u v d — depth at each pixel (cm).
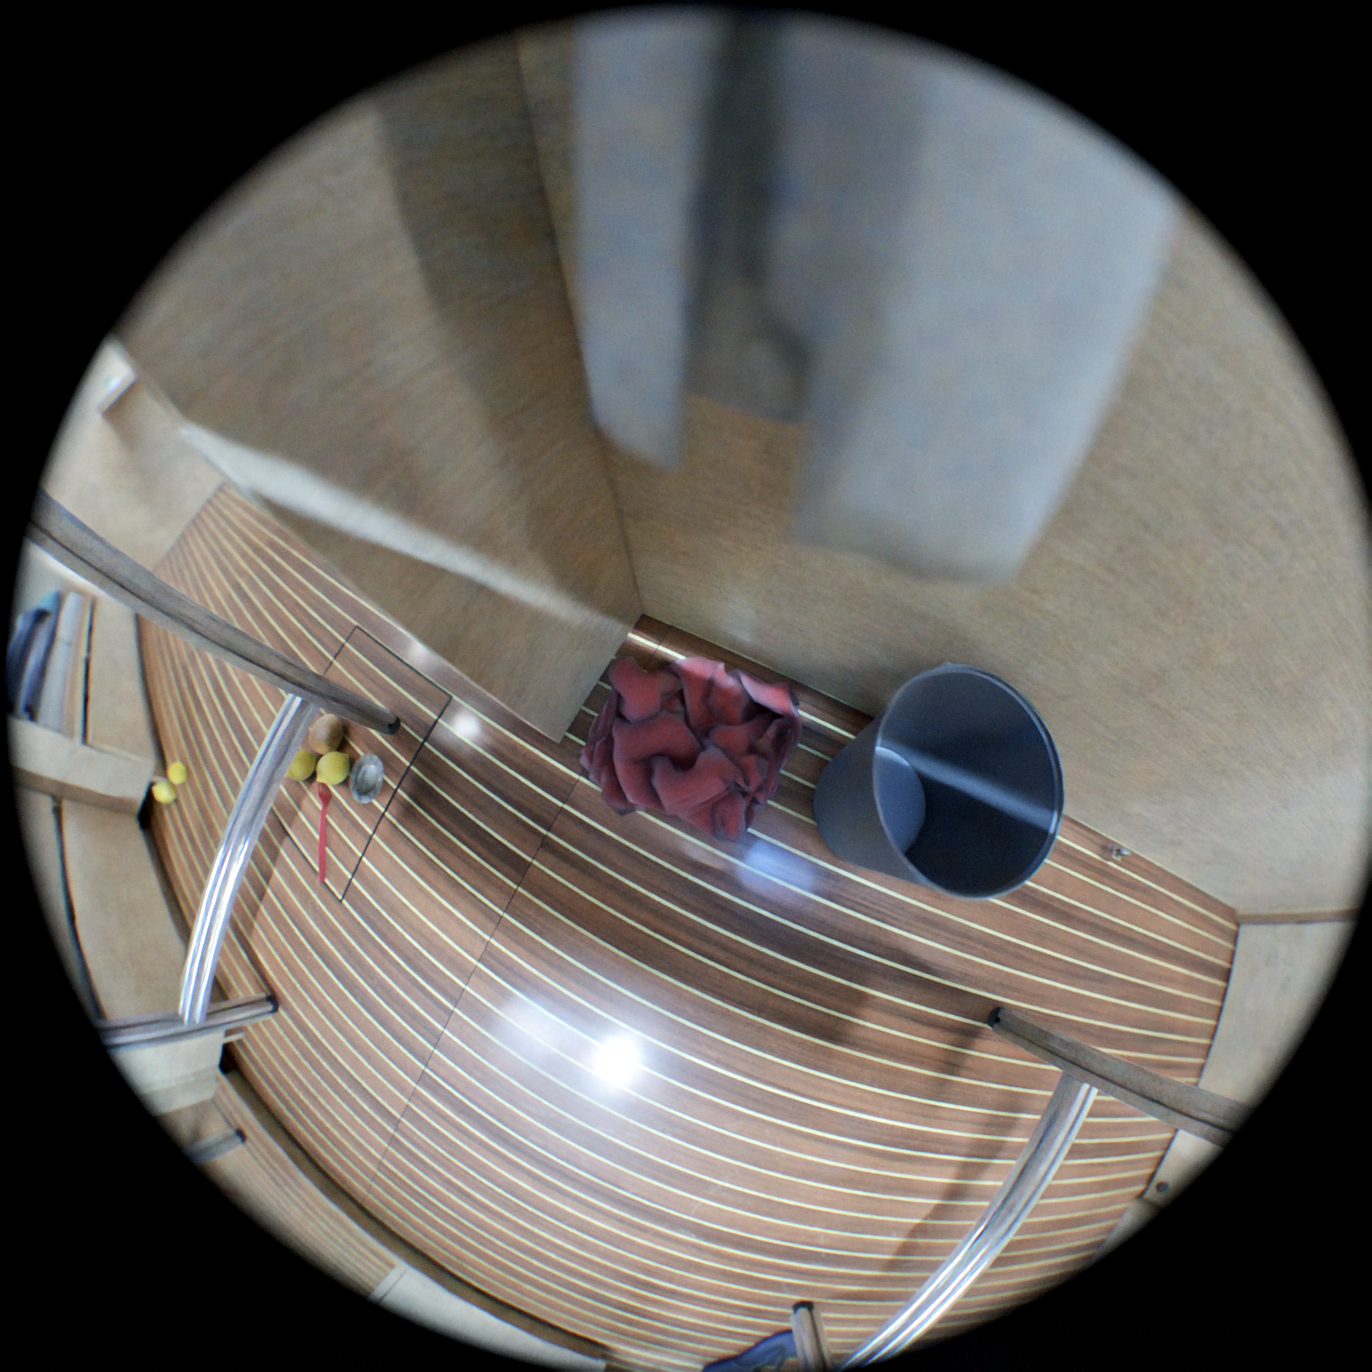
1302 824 16.2
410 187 7.7
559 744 60.2
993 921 47.7
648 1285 22.3
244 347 7.1
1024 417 6.3
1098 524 18.4
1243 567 11.8
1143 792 36.1
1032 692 36.3
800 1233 27.7
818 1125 37.0
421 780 57.7
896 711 44.4
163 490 85.1
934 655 41.1
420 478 20.8
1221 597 14.4
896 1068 40.0
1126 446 13.3
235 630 28.4
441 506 23.7
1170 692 23.3
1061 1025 38.7
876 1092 38.6
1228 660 16.7
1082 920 45.6
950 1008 43.0
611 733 56.9
